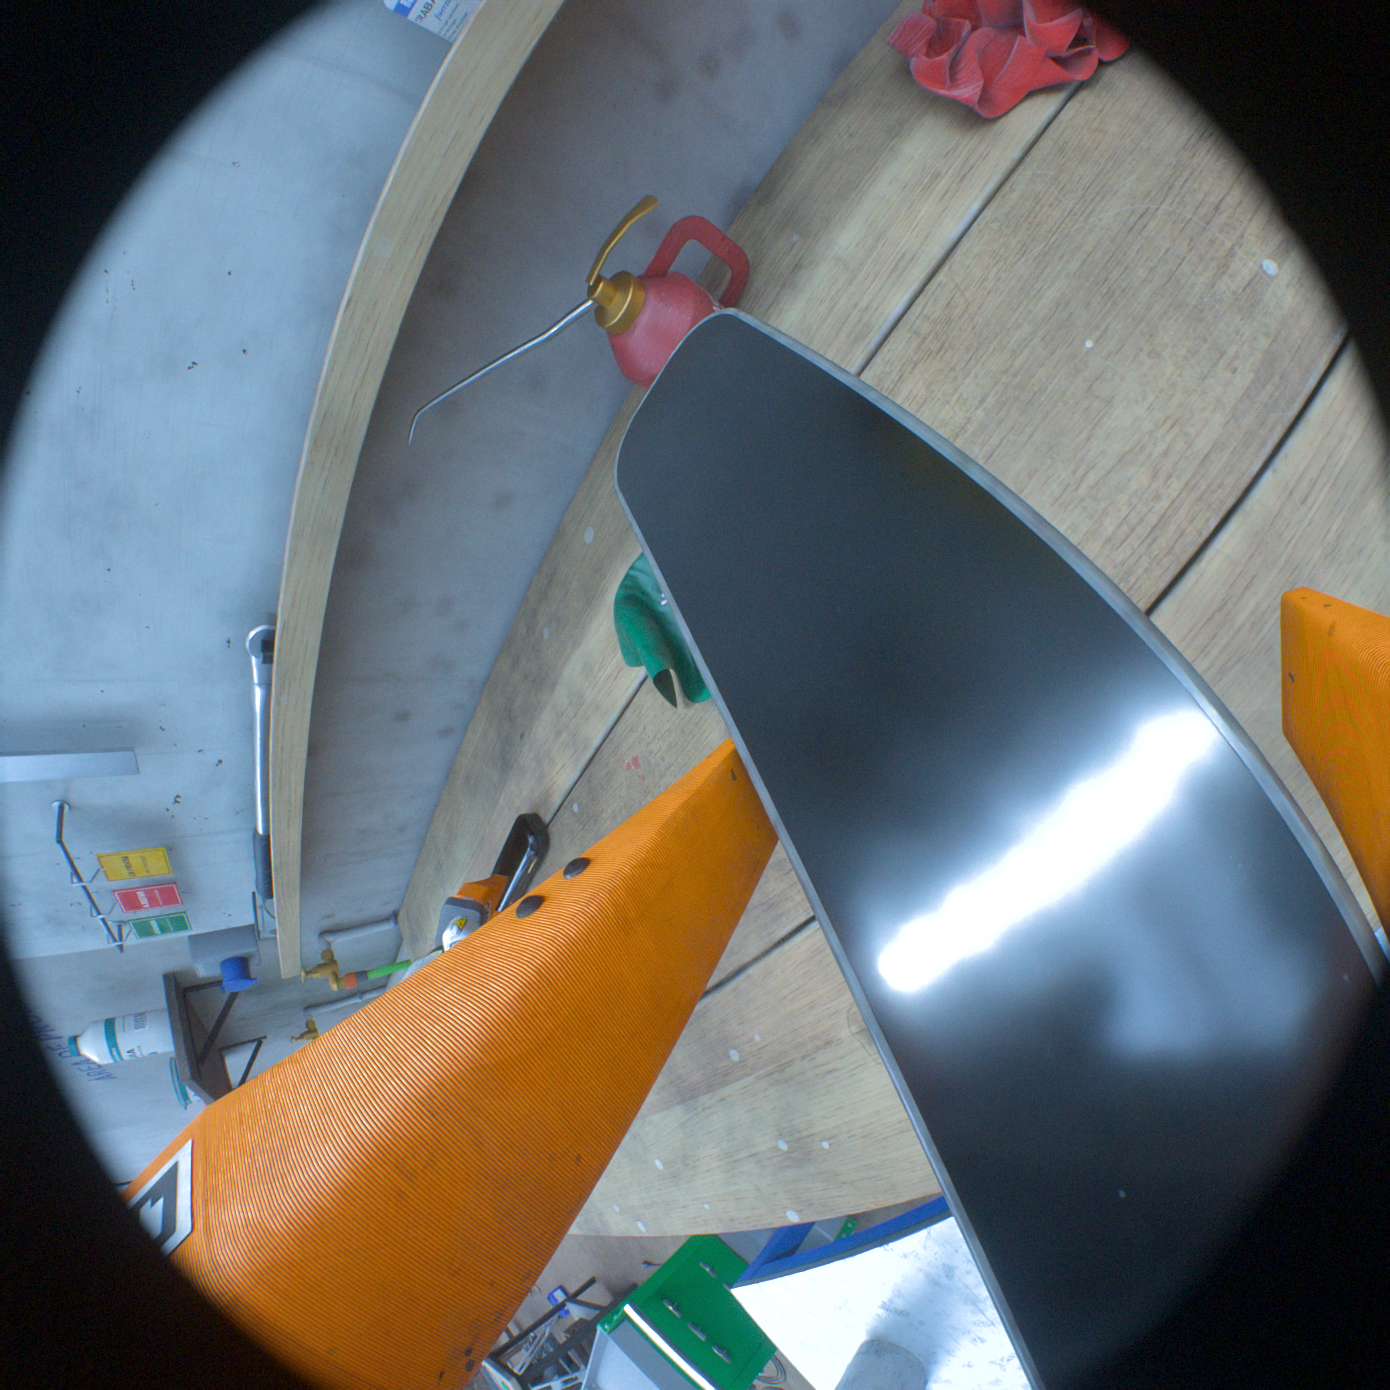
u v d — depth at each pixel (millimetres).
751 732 68
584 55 224
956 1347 308
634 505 101
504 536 517
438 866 769
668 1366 690
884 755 53
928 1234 351
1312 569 143
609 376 449
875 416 61
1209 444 174
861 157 284
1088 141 182
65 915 360
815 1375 414
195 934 603
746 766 67
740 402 82
